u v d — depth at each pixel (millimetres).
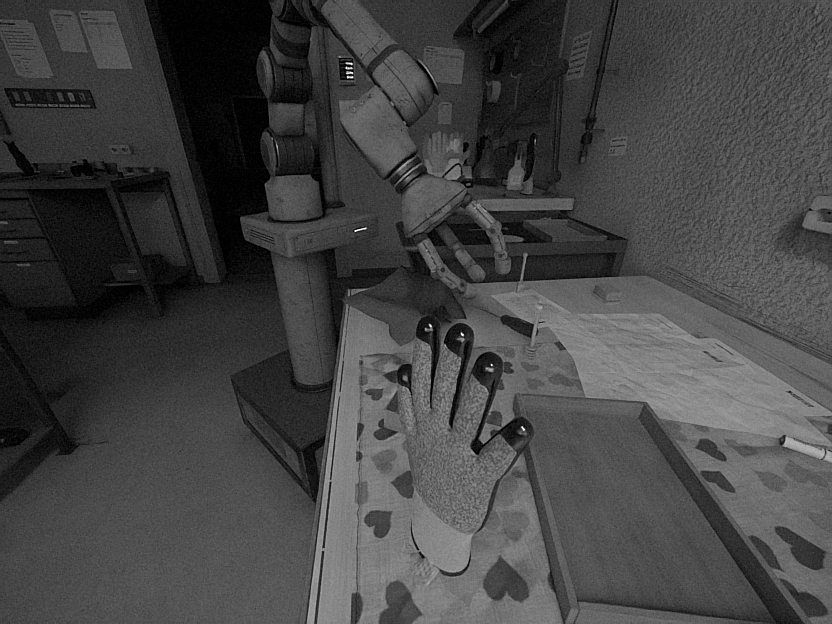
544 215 1374
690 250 917
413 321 673
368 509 360
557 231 1211
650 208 1040
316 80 1002
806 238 670
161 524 1081
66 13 2060
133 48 2170
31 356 1910
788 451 429
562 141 1490
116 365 1836
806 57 656
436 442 260
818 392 532
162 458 1304
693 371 574
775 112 710
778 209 714
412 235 517
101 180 1938
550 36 1500
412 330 664
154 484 1205
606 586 295
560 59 1292
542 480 358
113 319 2303
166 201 2583
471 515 255
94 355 1920
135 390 1655
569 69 1411
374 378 558
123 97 2274
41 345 2011
